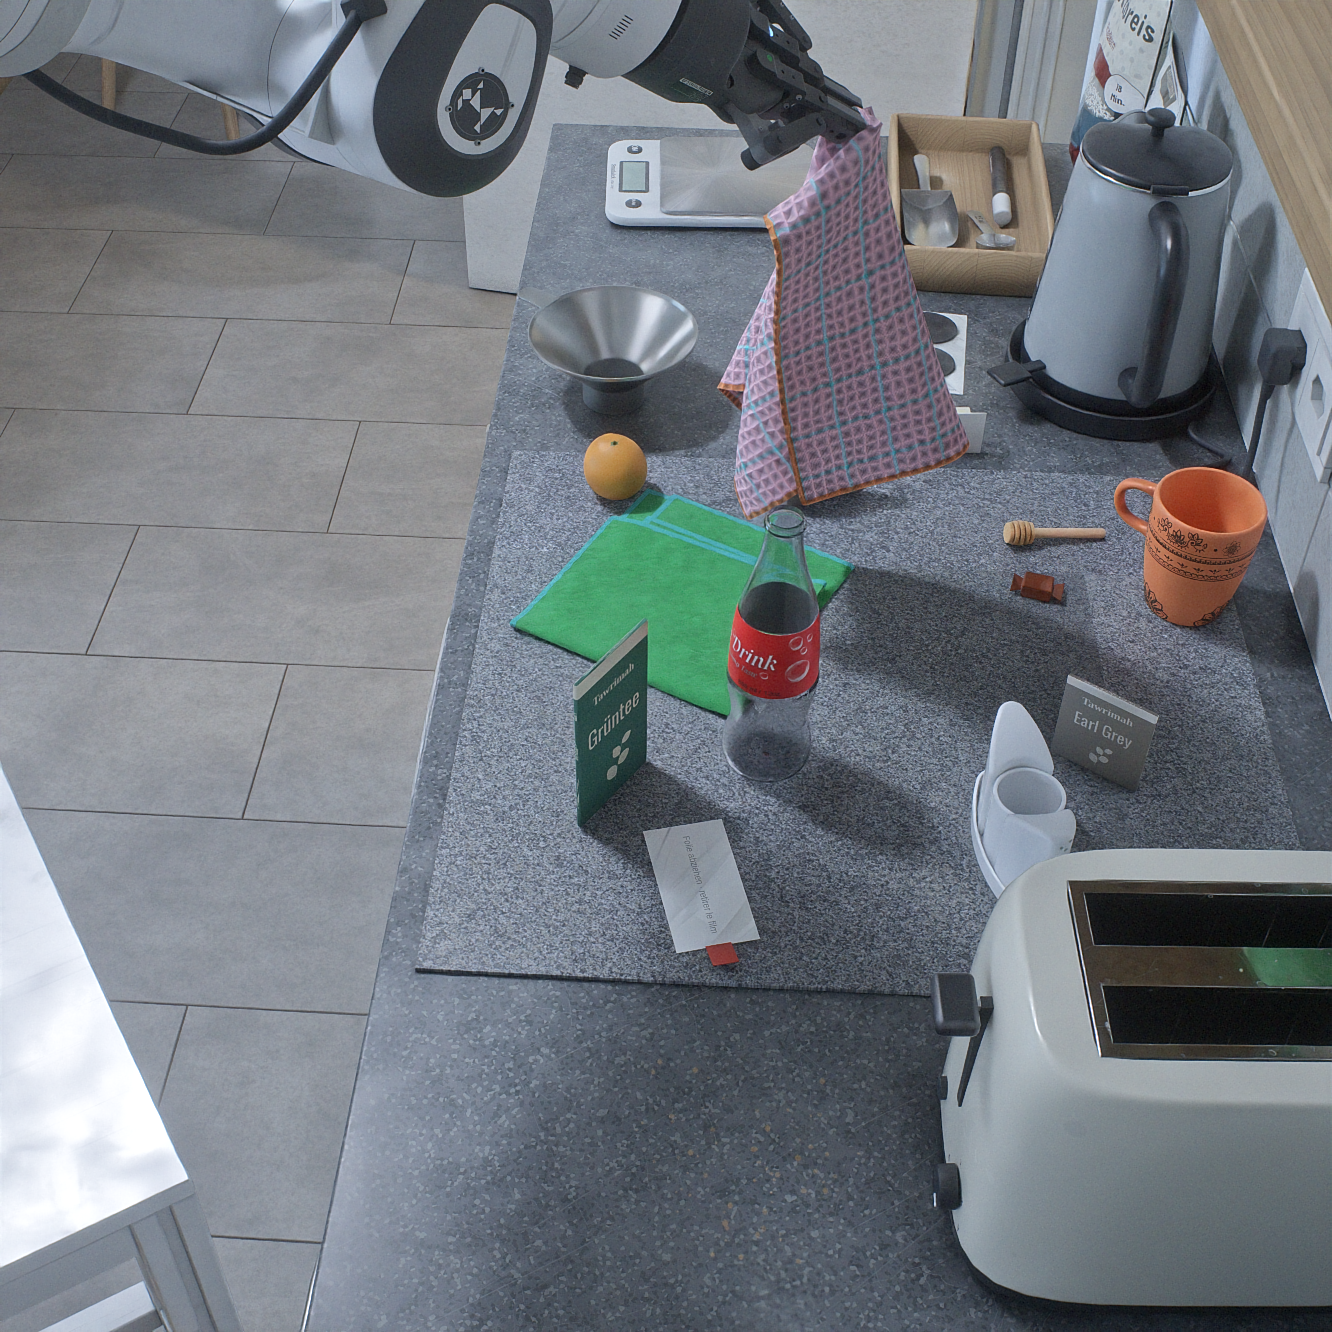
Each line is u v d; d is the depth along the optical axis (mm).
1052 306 1443
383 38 809
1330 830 1153
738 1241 936
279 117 807
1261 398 1328
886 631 1281
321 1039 2097
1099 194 1364
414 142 823
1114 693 1238
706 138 1792
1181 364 1436
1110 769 1171
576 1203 950
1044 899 865
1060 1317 907
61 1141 1014
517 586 1310
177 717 2482
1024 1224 859
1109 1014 843
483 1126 984
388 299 3277
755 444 1169
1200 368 1458
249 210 3510
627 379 1400
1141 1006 838
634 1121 988
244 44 877
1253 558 1354
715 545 1339
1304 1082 790
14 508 2815
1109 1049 801
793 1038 1030
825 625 1285
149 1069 2062
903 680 1244
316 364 3119
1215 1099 784
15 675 2538
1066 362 1449
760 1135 983
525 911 1090
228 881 2269
